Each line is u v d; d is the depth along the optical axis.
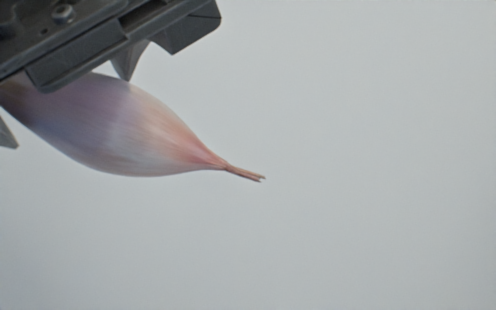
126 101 0.323
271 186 0.582
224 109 0.596
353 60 0.627
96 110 0.316
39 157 0.561
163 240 0.556
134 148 0.322
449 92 0.632
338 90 0.617
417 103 0.624
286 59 0.618
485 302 0.579
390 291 0.570
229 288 0.552
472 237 0.594
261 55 0.616
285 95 0.608
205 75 0.603
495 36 0.656
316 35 0.629
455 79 0.637
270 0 0.633
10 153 0.559
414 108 0.622
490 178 0.613
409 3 0.653
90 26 0.220
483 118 0.629
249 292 0.553
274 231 0.571
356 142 0.604
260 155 0.588
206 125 0.589
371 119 0.613
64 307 0.530
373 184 0.595
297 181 0.586
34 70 0.218
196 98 0.595
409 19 0.648
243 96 0.602
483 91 0.637
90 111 0.316
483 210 0.603
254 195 0.577
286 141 0.595
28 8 0.223
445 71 0.638
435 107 0.625
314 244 0.572
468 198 0.604
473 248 0.591
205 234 0.562
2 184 0.551
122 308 0.536
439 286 0.577
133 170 0.328
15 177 0.554
